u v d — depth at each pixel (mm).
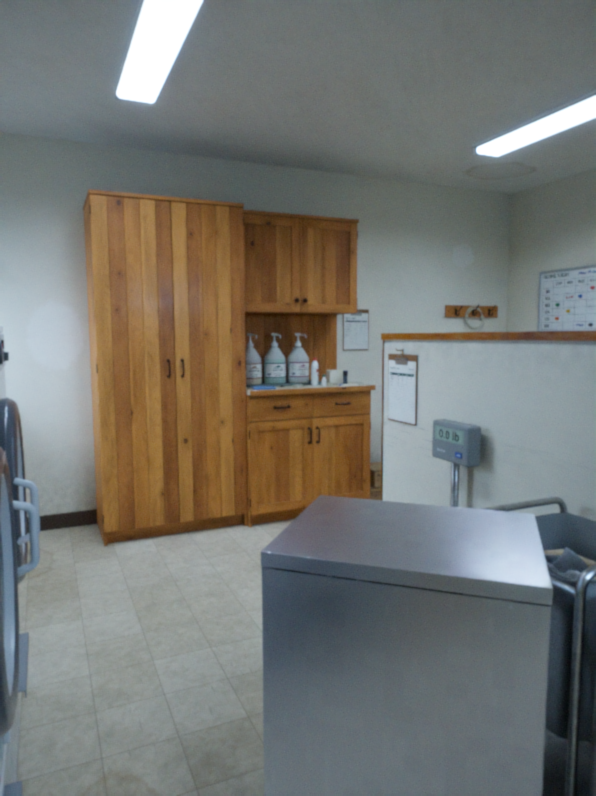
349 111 3097
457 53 2467
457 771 983
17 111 3071
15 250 3465
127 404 3350
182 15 2051
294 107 3039
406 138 3527
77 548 3368
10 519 1219
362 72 2640
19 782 1254
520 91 2856
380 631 1002
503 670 940
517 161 4008
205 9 2124
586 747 1555
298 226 3840
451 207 4702
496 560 1013
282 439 3735
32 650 2272
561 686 1300
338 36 2321
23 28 2247
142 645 2304
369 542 1105
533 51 2453
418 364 2518
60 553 3292
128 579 2933
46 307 3564
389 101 2968
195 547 3373
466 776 979
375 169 4181
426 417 2483
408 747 1008
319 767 1069
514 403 2013
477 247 4847
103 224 3202
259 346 4136
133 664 2171
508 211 4942
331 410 3849
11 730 1480
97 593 2775
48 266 3546
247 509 3718
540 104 3018
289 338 4224
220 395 3571
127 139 3515
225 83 2746
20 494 1860
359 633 1016
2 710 866
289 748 1086
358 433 3962
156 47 2276
